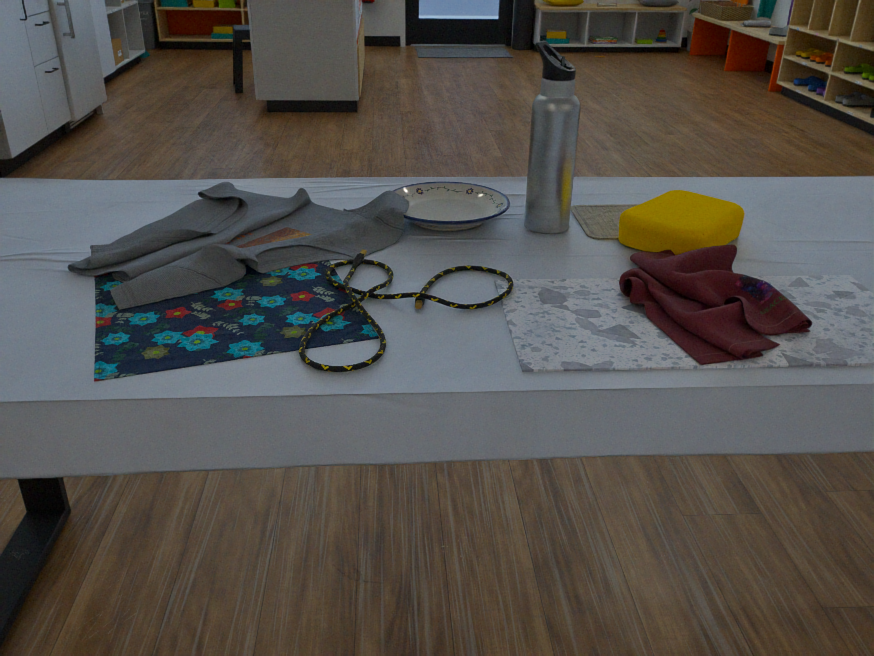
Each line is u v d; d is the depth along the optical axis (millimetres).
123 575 1640
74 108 4701
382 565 1673
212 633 1511
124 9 6926
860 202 1437
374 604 1579
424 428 868
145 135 4823
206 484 1902
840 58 5394
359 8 5826
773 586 1637
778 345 944
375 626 1530
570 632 1524
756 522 1809
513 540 1745
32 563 1624
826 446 910
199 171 4178
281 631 1517
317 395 842
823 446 909
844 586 1641
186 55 7477
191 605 1571
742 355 916
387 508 1833
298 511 1820
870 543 1755
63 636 1502
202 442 857
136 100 5695
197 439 856
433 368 893
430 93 6075
